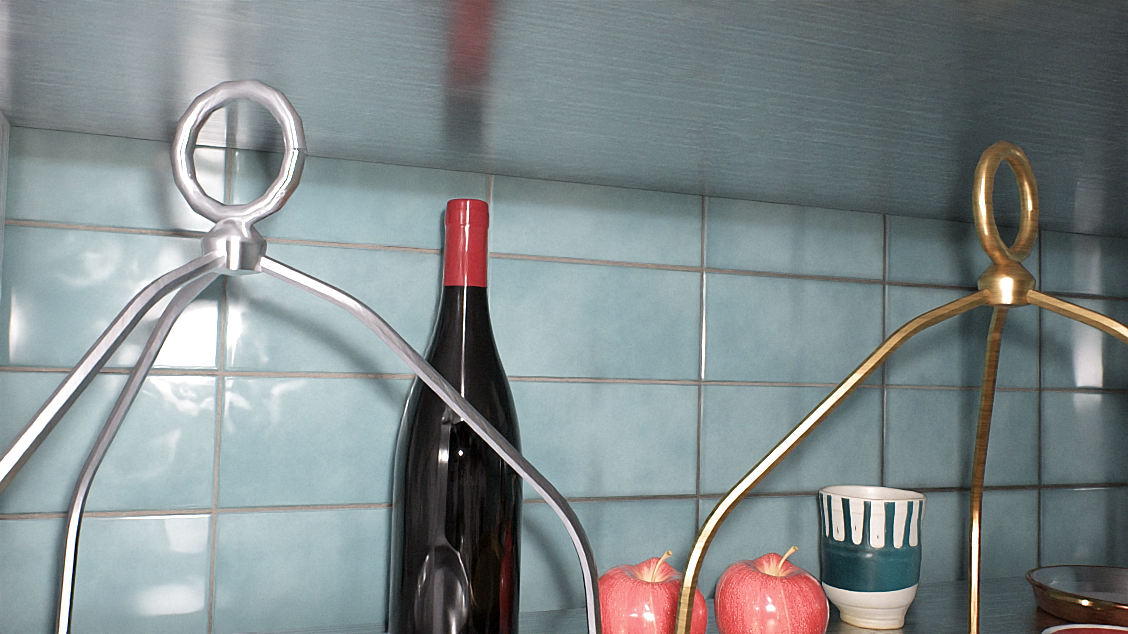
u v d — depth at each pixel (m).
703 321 0.855
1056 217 0.918
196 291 0.408
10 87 0.560
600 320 0.818
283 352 0.722
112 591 0.675
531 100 0.558
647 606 0.583
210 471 0.701
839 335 0.907
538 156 0.709
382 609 0.743
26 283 0.662
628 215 0.831
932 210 0.897
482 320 0.607
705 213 0.859
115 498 0.677
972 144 0.636
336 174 0.741
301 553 0.722
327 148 0.701
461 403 0.409
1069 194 0.800
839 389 0.437
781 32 0.434
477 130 0.634
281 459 0.719
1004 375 0.979
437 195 0.770
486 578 0.577
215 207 0.387
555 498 0.419
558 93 0.542
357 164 0.747
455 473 0.574
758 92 0.530
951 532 0.948
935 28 0.424
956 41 0.440
